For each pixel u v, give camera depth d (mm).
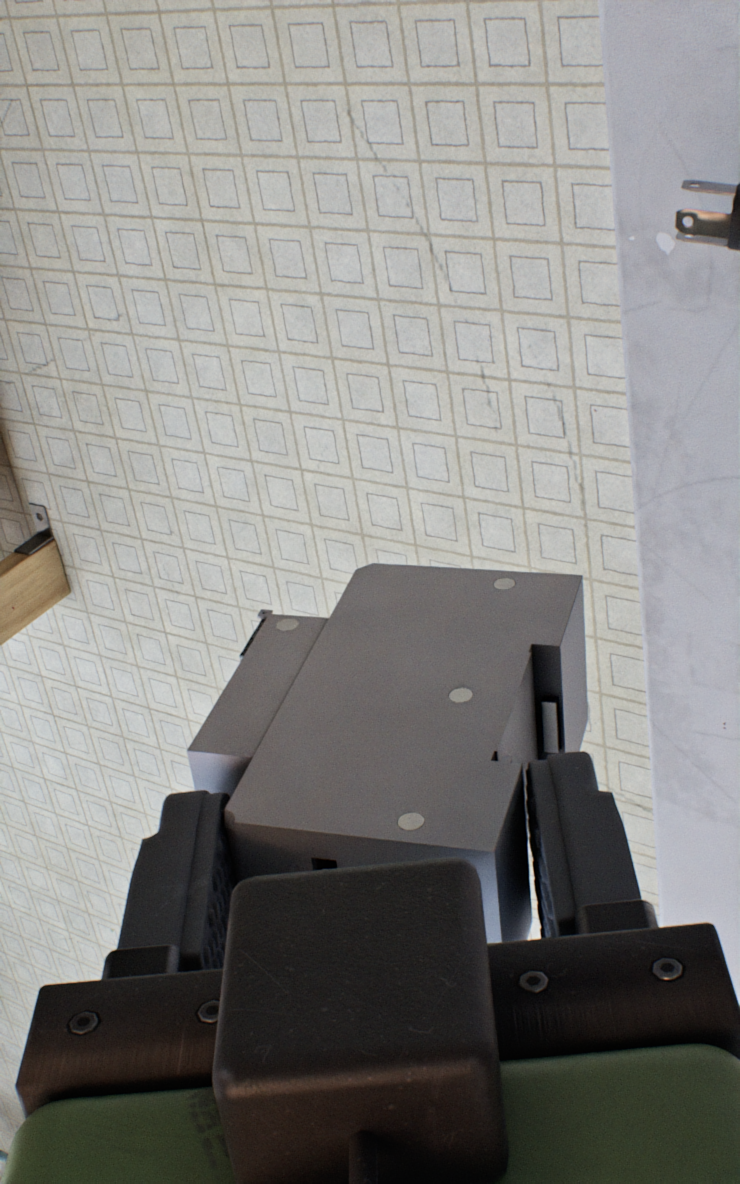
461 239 1485
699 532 598
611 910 221
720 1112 179
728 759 649
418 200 1490
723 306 542
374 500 1732
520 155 1401
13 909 2778
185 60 1562
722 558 598
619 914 220
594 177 1370
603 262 1409
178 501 1927
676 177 527
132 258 1753
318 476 1763
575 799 246
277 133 1544
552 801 248
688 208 531
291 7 1457
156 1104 192
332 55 1459
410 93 1433
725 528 590
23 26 1664
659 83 513
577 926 221
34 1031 207
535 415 1543
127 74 1616
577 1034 194
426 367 1591
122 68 1615
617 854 233
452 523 1683
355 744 269
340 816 253
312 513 1800
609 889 226
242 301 1690
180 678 2118
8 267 1882
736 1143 175
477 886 190
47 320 1892
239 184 1607
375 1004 173
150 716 2208
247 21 1494
